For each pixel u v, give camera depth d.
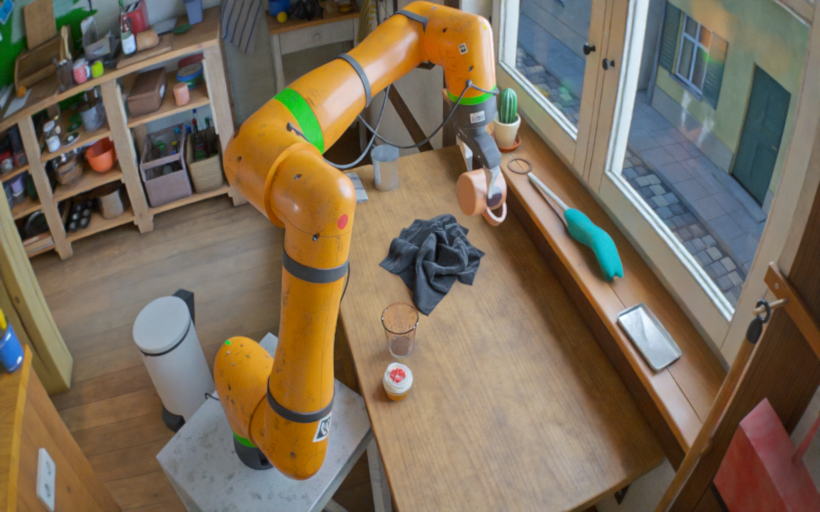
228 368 1.005
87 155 2.777
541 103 1.518
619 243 1.281
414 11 1.019
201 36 2.671
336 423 1.213
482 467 1.057
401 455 1.081
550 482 1.025
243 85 3.433
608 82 1.176
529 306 1.362
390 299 1.389
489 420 1.134
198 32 2.726
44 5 2.438
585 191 1.432
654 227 1.124
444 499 1.011
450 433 1.115
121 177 2.817
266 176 0.781
